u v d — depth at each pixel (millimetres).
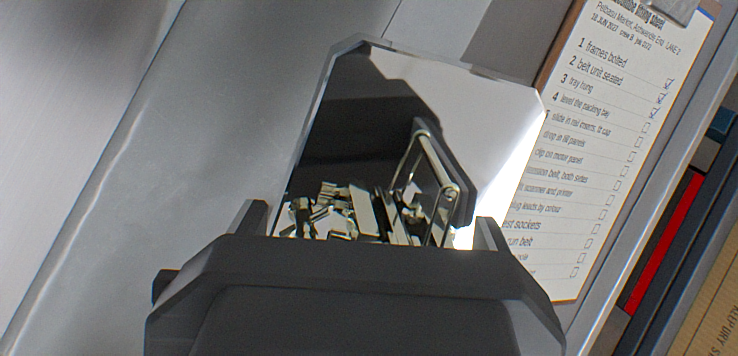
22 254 285
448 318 185
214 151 330
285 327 174
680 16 572
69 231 295
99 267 311
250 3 316
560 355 201
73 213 294
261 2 319
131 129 298
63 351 313
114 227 309
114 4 275
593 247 638
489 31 438
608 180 611
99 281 313
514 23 453
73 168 287
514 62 467
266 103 341
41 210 284
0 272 282
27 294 292
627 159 622
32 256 289
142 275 327
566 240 597
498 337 180
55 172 283
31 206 281
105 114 288
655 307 738
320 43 351
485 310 191
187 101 311
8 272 284
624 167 624
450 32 413
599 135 572
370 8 365
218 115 325
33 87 266
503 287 199
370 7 365
